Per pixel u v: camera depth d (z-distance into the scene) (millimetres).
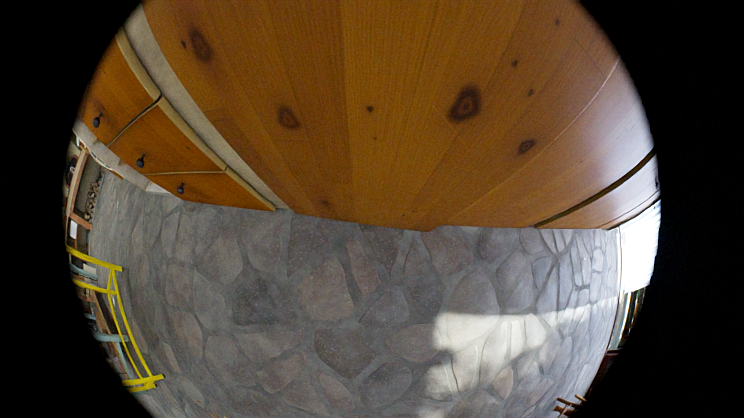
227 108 160
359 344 460
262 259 551
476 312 480
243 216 603
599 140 89
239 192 434
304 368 422
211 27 63
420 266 545
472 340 444
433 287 520
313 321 487
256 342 445
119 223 566
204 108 155
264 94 146
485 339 439
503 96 106
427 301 505
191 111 175
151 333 347
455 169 224
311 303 506
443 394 366
